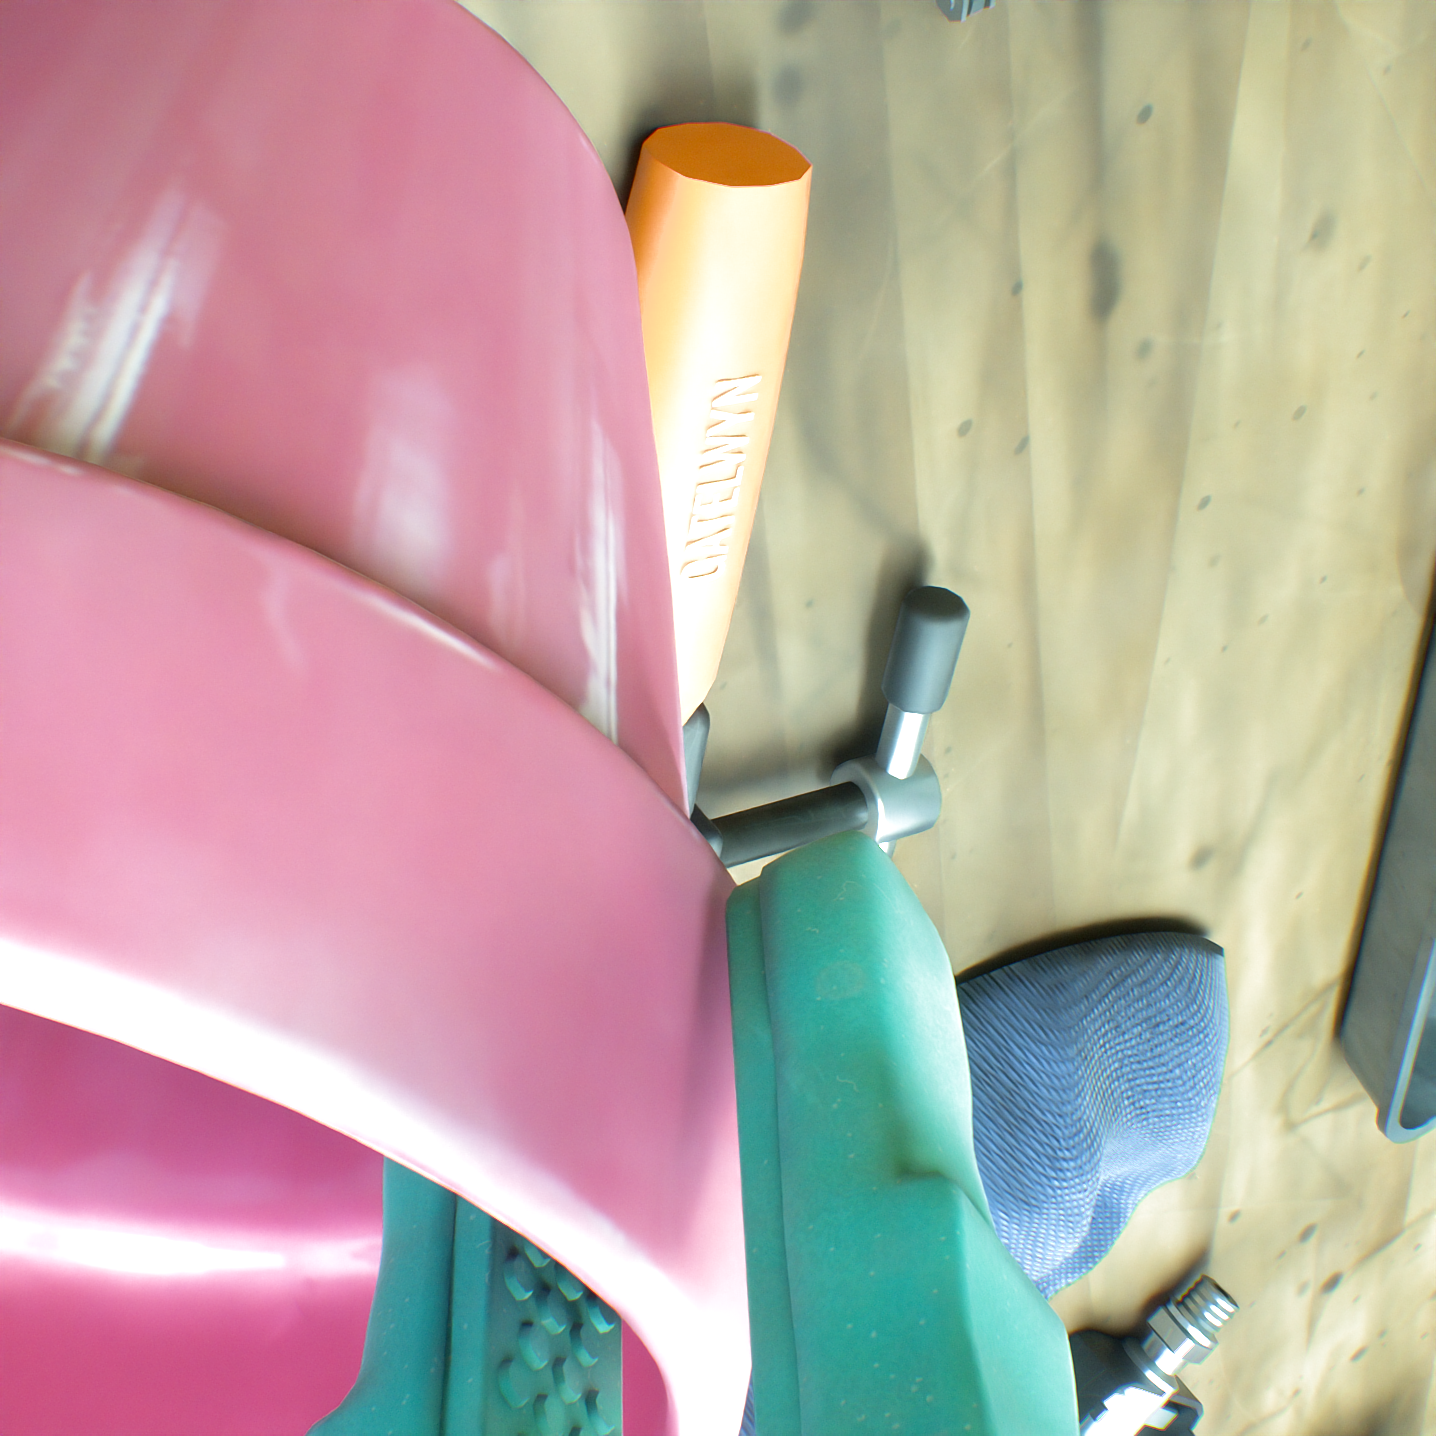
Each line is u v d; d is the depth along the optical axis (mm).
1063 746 474
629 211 322
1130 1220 630
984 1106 486
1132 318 406
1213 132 389
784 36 328
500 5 299
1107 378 412
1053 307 393
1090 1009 502
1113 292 399
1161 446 432
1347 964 610
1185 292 410
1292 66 391
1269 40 384
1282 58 388
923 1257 129
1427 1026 645
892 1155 138
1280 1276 716
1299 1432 815
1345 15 390
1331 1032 630
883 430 388
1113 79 369
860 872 159
